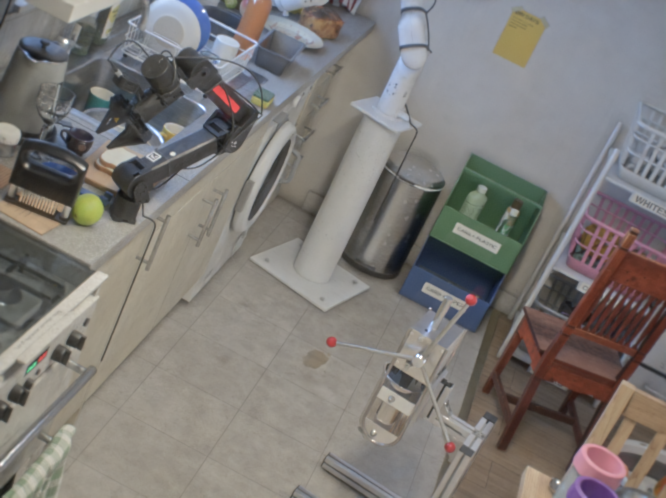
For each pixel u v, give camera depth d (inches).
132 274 126.75
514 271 212.47
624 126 199.16
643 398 123.37
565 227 207.49
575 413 184.87
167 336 165.19
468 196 203.43
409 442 167.48
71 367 101.42
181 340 165.77
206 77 105.28
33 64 111.36
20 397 89.88
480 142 205.97
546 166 204.63
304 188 216.70
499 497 165.07
